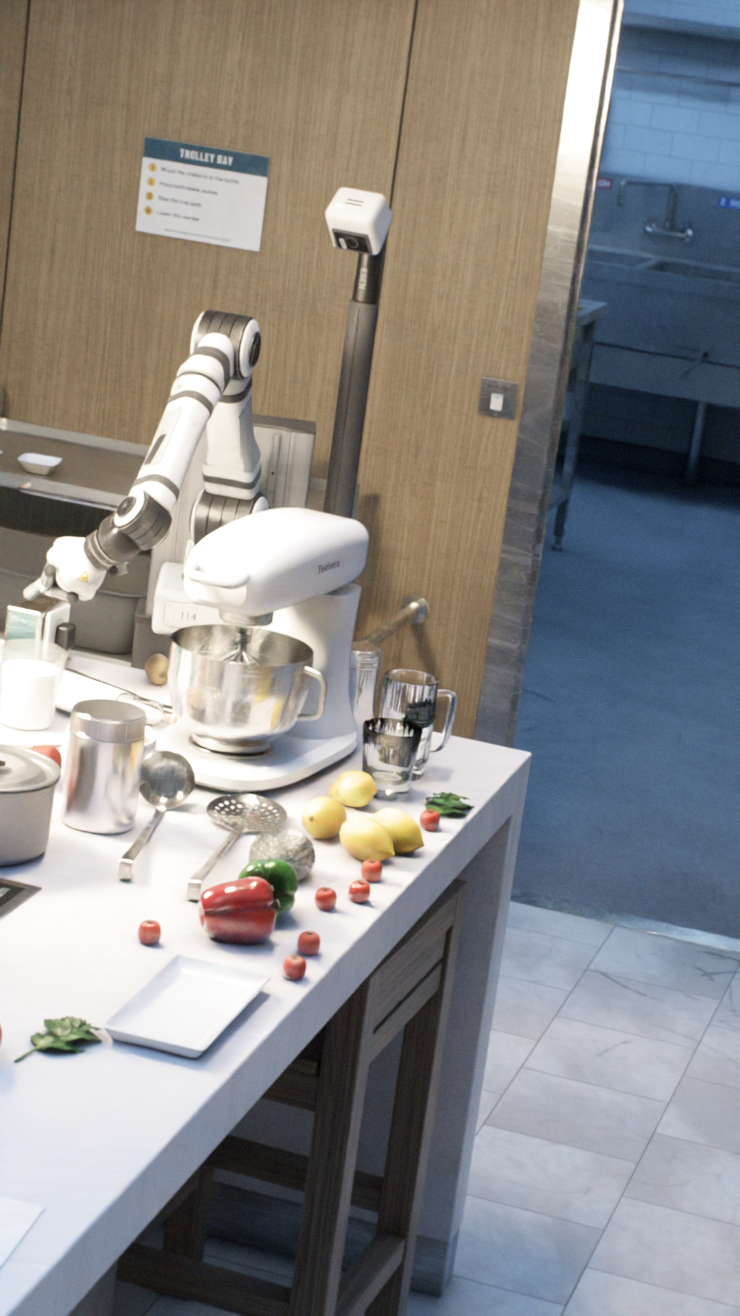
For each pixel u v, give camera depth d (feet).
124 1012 10.266
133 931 11.180
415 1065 13.754
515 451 20.116
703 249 37.403
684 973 19.964
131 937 11.115
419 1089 13.775
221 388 14.352
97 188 20.640
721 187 37.240
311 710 13.644
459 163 19.797
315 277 20.294
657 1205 16.278
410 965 12.892
